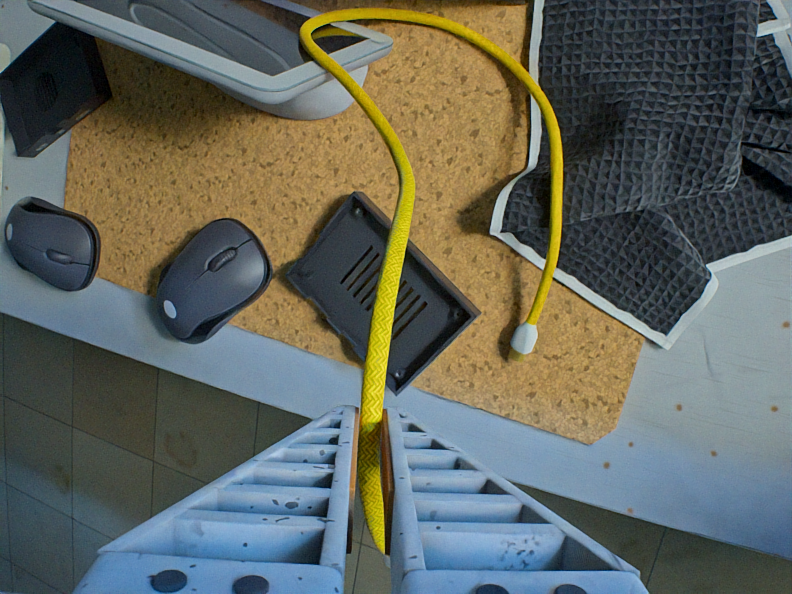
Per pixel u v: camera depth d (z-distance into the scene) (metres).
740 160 0.293
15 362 1.704
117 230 0.453
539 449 0.366
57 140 0.467
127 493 1.613
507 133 0.342
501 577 0.080
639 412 0.342
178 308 0.395
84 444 1.646
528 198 0.320
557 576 0.081
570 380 0.350
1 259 0.511
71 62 0.446
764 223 0.303
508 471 0.375
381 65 0.362
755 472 0.324
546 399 0.357
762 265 0.309
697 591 1.120
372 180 0.375
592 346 0.343
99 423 1.610
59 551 1.767
